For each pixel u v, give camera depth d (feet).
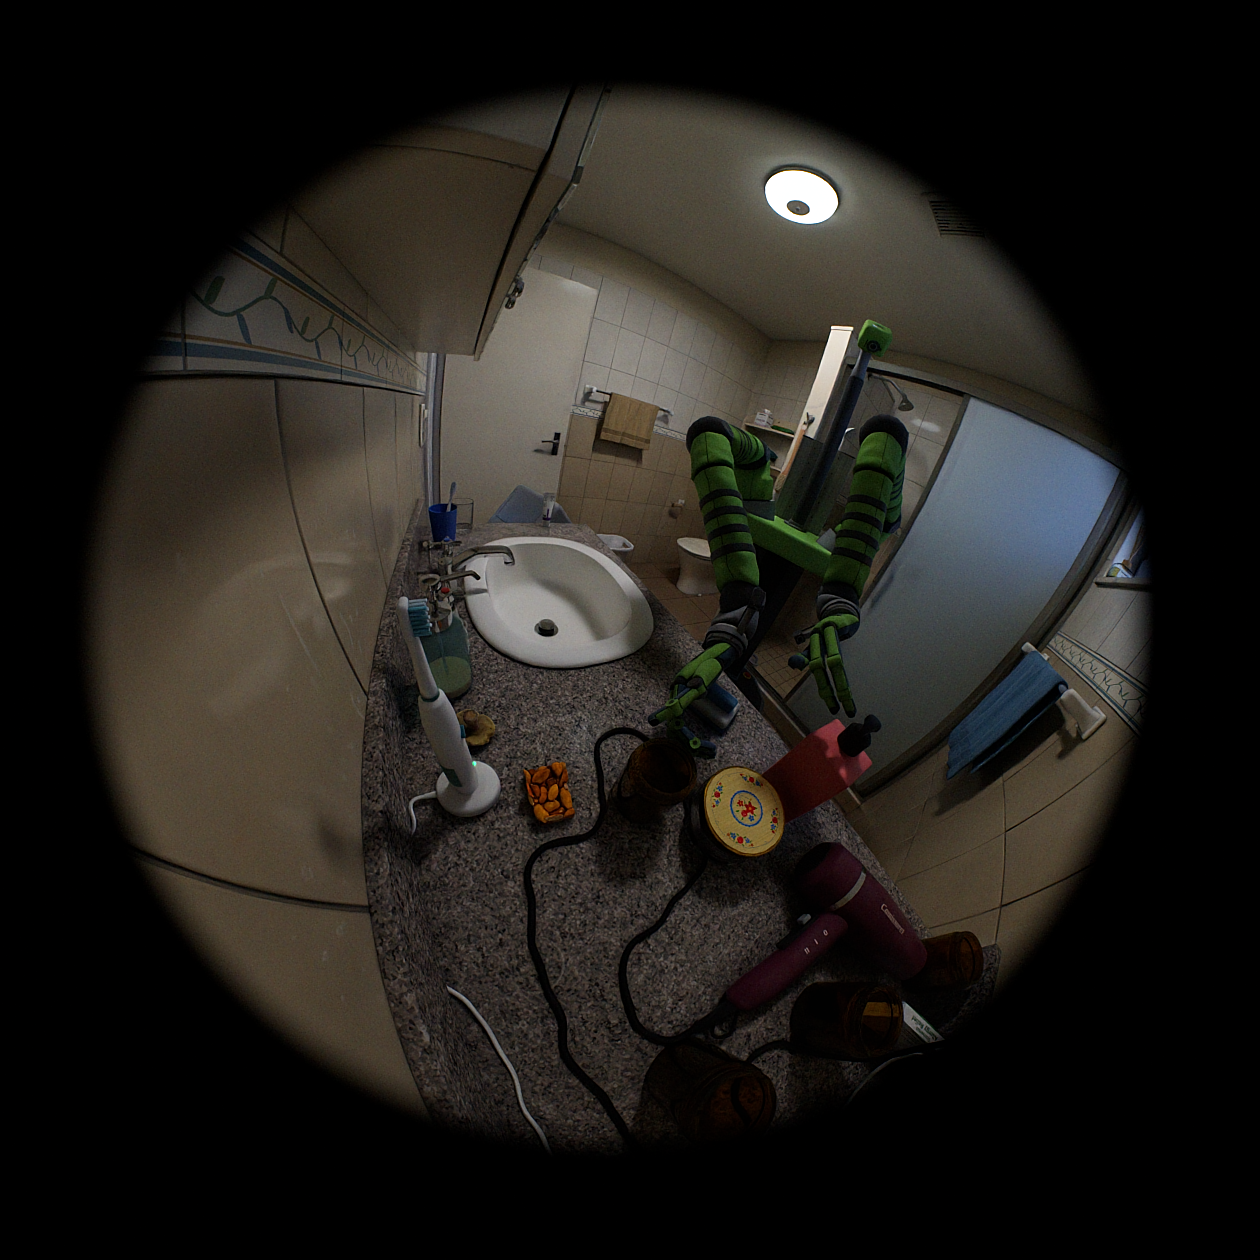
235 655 0.243
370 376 0.728
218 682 0.201
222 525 0.214
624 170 1.468
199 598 0.177
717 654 1.274
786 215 1.515
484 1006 0.382
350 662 0.715
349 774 0.546
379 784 0.611
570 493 6.932
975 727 1.567
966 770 1.610
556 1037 0.349
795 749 0.999
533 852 0.791
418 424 2.019
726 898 0.759
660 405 6.308
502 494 5.637
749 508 2.753
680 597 8.225
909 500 4.257
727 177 1.285
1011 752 1.121
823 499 2.920
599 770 1.091
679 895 0.746
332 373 0.454
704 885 0.795
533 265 3.257
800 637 1.504
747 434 2.162
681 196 1.828
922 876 1.064
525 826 0.865
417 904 0.518
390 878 0.450
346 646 0.696
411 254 0.328
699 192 1.674
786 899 0.751
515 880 0.712
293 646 0.415
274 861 0.199
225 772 0.176
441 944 0.490
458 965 0.457
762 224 1.954
